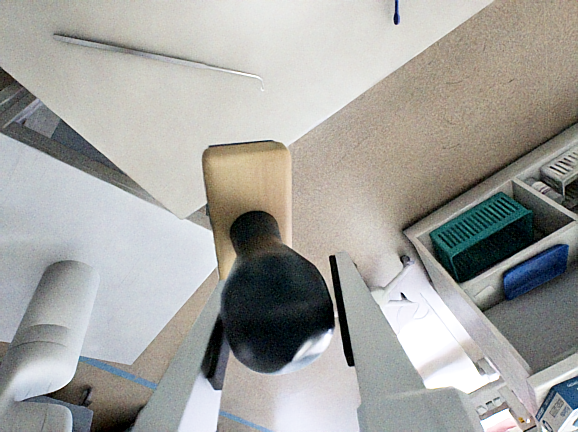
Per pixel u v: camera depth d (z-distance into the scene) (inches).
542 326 48.47
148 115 12.43
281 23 11.75
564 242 47.50
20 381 16.85
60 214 21.57
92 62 11.05
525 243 56.24
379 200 56.82
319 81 13.27
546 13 44.66
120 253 24.44
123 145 12.84
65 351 19.00
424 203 59.92
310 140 47.01
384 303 66.94
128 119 12.34
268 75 12.66
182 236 24.91
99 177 20.99
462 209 56.42
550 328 47.83
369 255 64.49
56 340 18.99
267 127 13.85
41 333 18.89
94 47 10.62
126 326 28.96
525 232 56.60
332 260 3.56
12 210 20.65
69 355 19.14
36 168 19.56
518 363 39.90
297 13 11.69
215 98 12.67
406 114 48.38
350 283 3.10
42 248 22.66
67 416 16.82
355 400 102.29
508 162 59.12
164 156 13.49
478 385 121.22
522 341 48.61
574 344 45.35
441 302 81.20
